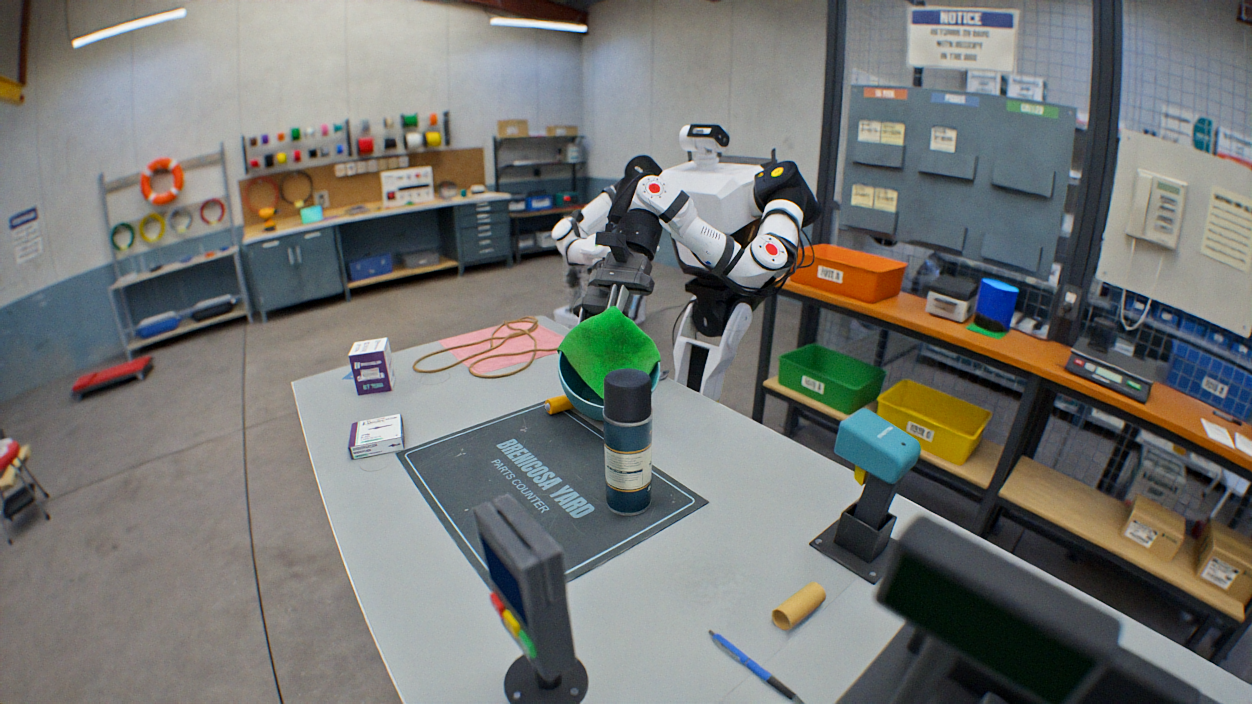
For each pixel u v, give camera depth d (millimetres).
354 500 743
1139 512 1246
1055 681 181
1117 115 1153
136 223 3516
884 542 649
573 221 1410
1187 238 1090
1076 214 1402
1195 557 1127
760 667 503
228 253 4035
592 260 1332
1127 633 479
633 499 727
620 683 496
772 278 1089
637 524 723
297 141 4427
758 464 864
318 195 4790
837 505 764
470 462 847
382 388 1073
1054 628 180
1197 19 1463
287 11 3695
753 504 769
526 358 1248
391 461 844
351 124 4739
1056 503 1492
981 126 1557
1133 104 2126
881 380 2134
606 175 6557
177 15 2603
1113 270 1344
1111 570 1567
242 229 4388
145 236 3600
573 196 6667
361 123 4666
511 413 1000
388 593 584
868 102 1871
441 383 1123
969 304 1676
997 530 1974
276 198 4450
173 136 3478
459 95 5391
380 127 4967
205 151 3790
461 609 574
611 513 743
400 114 5049
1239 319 998
